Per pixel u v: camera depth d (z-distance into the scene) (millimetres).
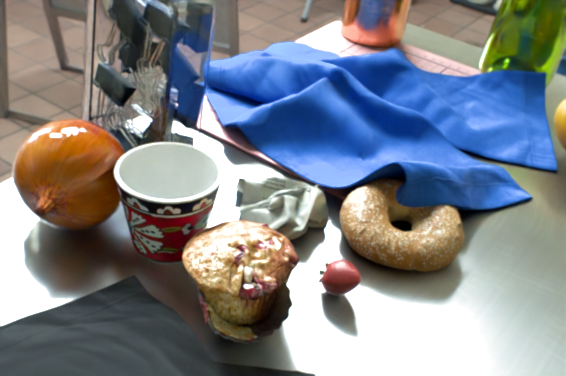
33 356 408
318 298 488
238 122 615
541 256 549
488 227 572
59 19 2934
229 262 431
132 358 409
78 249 503
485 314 492
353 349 454
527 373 454
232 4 2178
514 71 744
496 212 589
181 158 512
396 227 559
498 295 509
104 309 455
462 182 566
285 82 663
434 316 486
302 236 539
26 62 2618
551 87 784
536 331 485
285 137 627
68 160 471
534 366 460
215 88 696
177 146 509
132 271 490
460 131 663
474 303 500
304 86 664
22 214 527
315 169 598
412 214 545
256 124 619
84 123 492
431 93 689
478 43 3174
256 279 431
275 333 458
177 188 522
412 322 479
